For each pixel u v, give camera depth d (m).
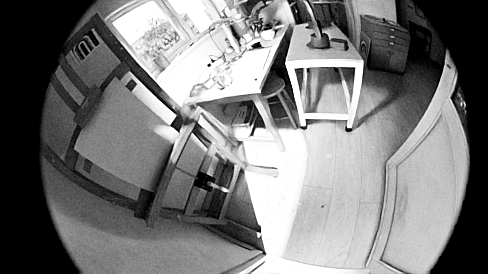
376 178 0.760
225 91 0.701
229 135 1.323
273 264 0.762
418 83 0.751
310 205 0.913
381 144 0.848
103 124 0.253
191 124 0.567
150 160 0.446
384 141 0.842
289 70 0.744
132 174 0.370
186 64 0.875
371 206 0.686
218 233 0.973
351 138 1.014
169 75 0.770
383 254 0.353
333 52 0.595
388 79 1.055
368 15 0.711
